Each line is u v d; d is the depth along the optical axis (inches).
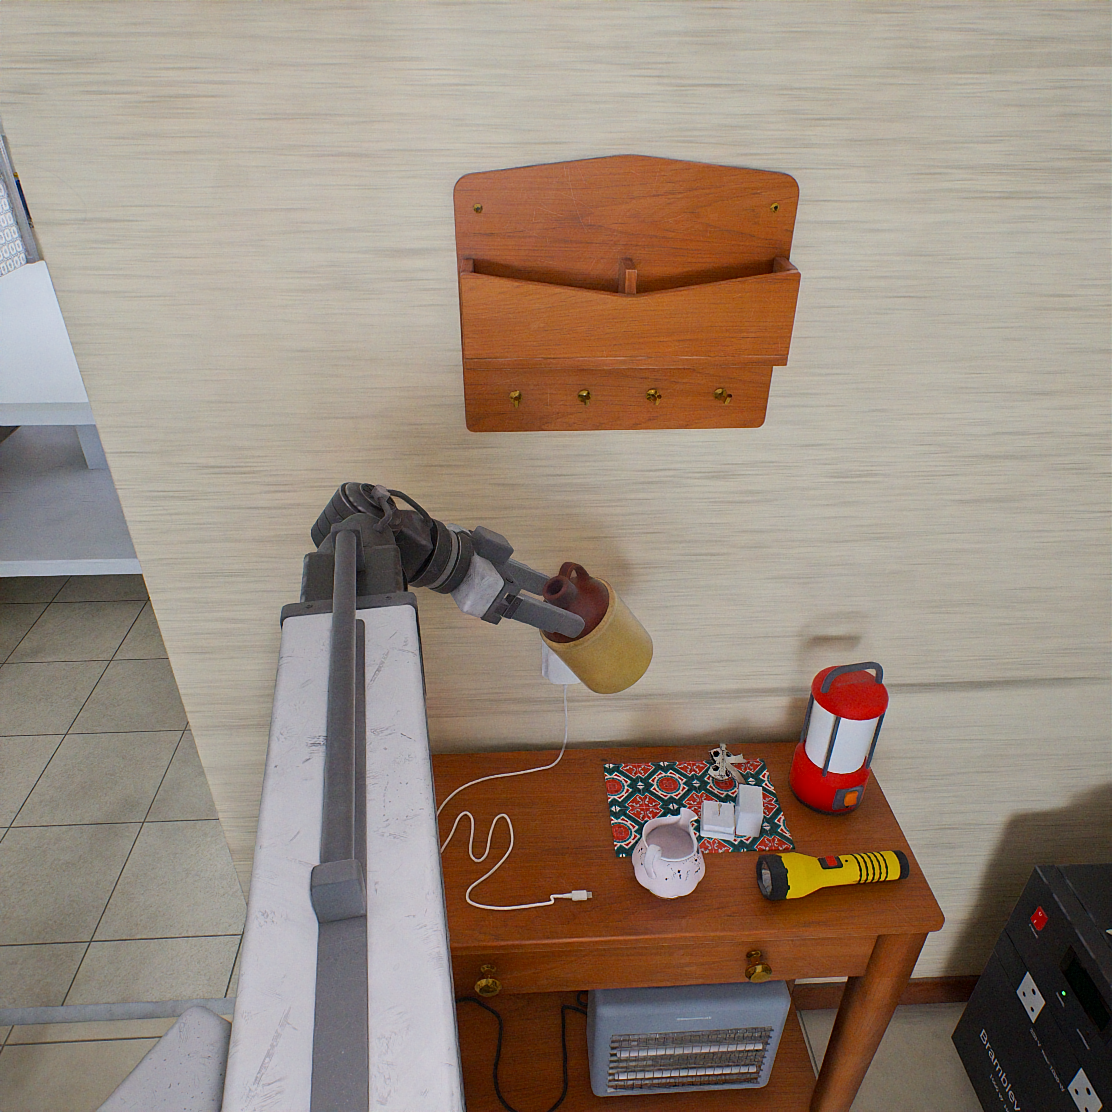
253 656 46.37
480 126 32.90
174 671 46.62
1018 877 61.25
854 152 34.17
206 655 46.15
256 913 15.48
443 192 34.11
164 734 94.21
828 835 45.29
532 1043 58.33
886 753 53.39
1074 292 37.84
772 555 44.67
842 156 34.22
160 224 34.16
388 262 35.47
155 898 76.66
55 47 30.72
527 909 41.38
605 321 34.38
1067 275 37.40
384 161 33.37
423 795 17.88
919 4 31.51
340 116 32.44
